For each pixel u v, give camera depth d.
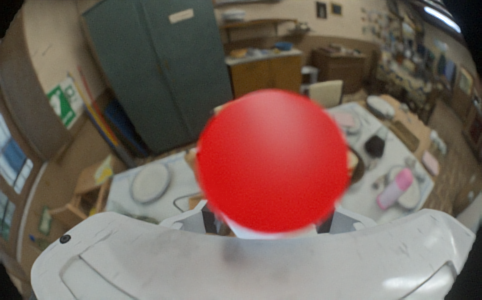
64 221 0.509
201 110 1.707
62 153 0.764
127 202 0.638
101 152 1.326
